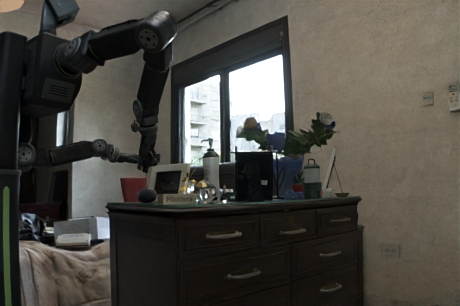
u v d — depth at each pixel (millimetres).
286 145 2025
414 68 2287
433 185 2154
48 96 1142
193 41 4133
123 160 1495
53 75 1139
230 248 1256
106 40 1030
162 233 1174
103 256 1886
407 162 2293
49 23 1253
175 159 4241
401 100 2347
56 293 1657
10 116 1042
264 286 1347
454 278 1998
